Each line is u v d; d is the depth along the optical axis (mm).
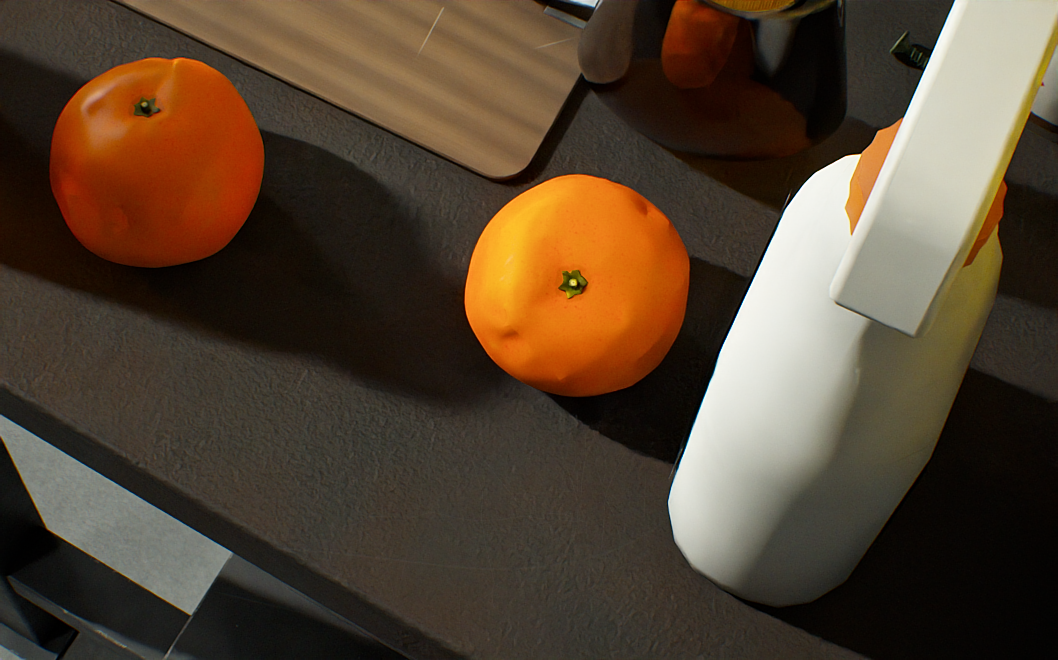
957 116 474
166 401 724
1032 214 762
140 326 733
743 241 754
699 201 758
